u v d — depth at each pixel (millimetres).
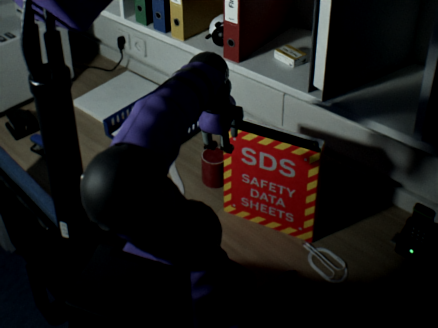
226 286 871
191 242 707
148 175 534
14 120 1734
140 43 1985
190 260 746
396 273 1207
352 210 1395
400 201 1390
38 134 1678
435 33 883
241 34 1260
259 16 1310
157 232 587
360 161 1411
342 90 1128
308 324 1098
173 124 613
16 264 2113
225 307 884
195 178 1535
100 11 637
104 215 519
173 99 651
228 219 1381
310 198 1243
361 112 1063
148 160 551
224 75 831
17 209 1266
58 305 1524
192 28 1427
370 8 1080
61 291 1264
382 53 1163
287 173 1247
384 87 1150
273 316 1118
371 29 1108
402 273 1207
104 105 1886
